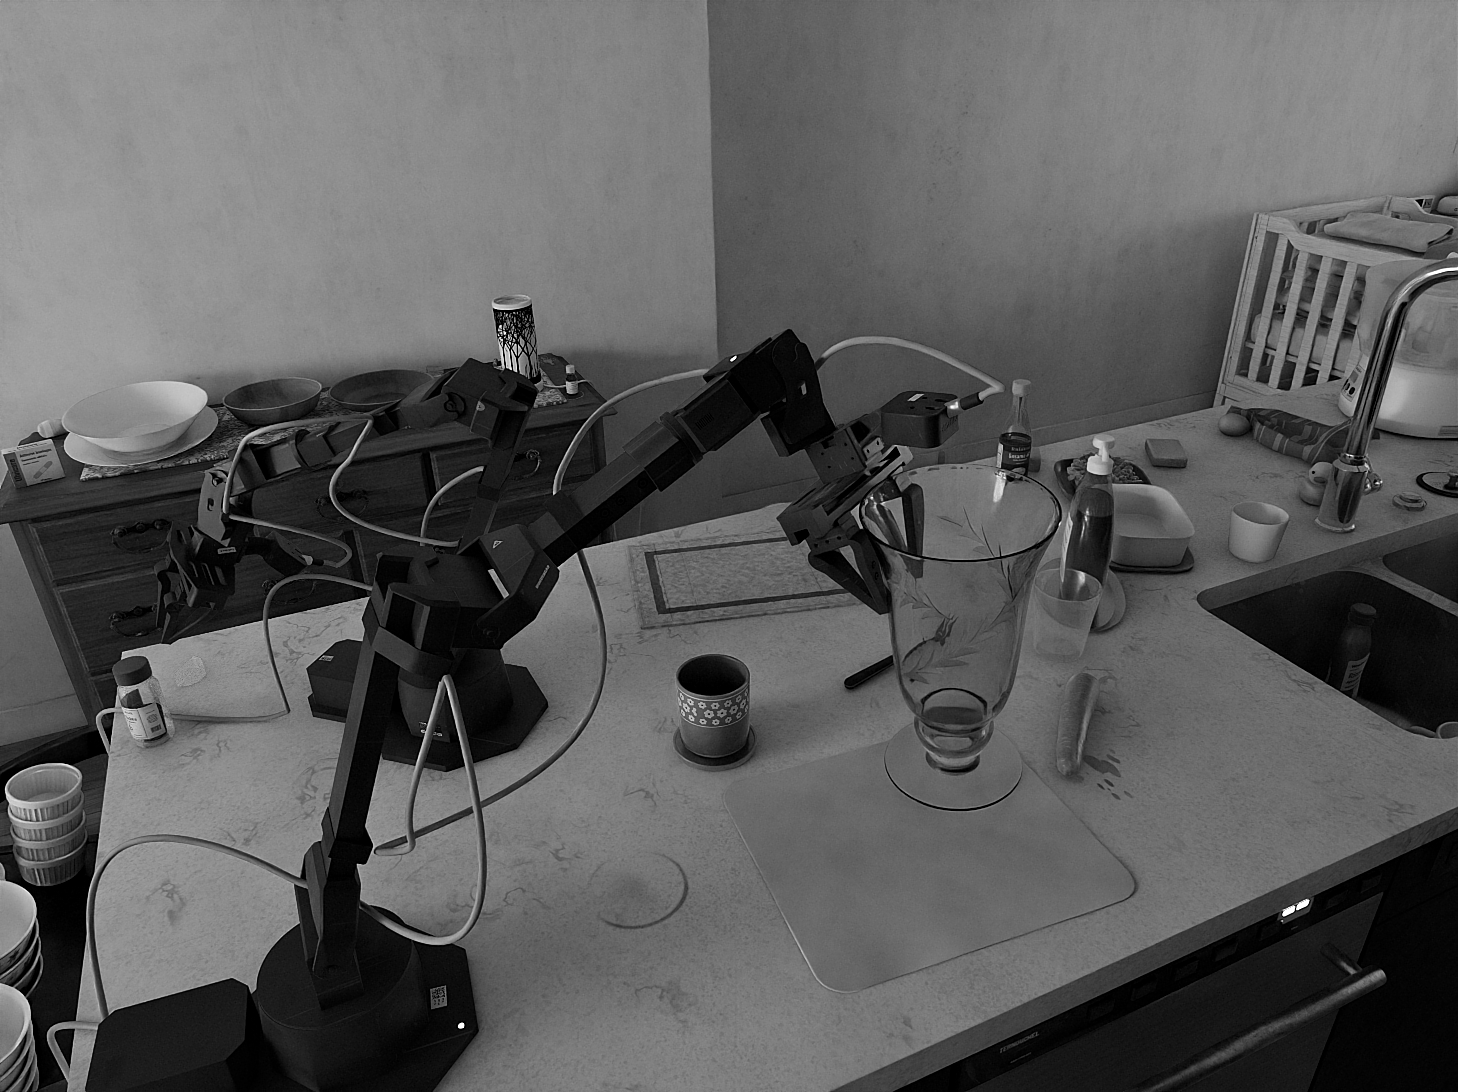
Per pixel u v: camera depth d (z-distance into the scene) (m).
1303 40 3.922
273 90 2.358
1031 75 3.507
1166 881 1.021
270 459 1.125
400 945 0.874
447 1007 0.904
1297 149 4.144
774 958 0.952
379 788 1.171
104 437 2.308
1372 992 1.310
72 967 1.354
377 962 0.859
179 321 2.479
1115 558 1.565
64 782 1.482
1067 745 1.163
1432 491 1.762
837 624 1.447
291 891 1.039
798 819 1.108
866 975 0.931
